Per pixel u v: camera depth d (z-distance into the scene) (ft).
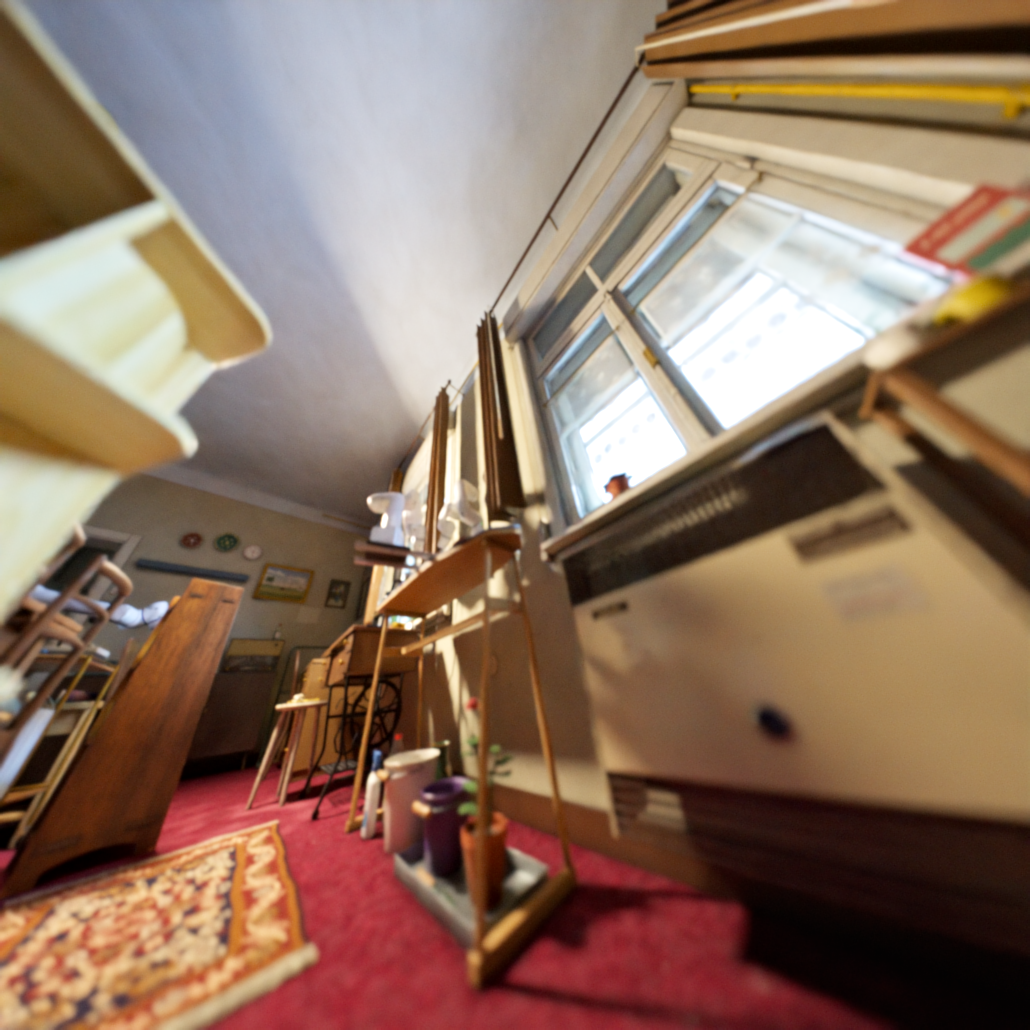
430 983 1.435
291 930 1.841
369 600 8.413
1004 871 1.124
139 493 9.825
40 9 3.818
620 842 2.261
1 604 1.049
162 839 3.657
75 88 1.078
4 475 1.099
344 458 11.806
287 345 7.956
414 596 4.401
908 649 1.081
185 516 10.476
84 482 1.313
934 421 1.233
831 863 1.458
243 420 9.790
